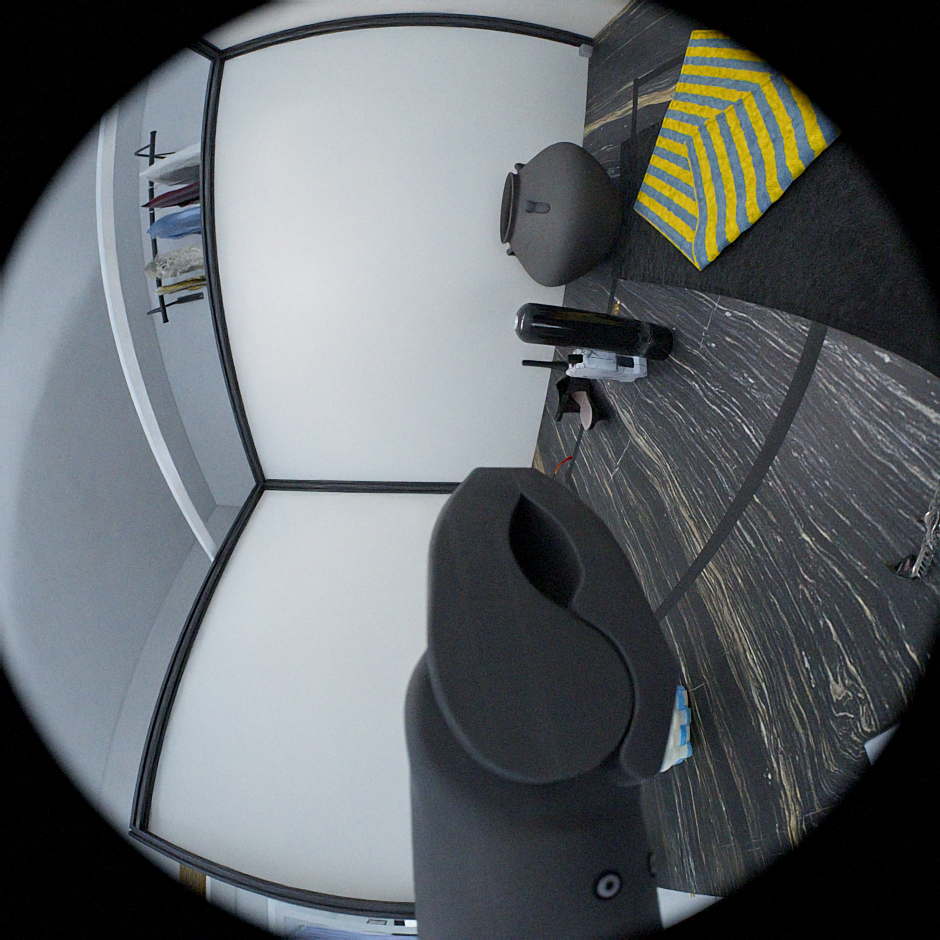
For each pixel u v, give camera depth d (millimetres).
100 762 507
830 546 174
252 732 468
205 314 1275
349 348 845
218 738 433
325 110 462
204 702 486
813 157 103
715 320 314
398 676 631
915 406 92
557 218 428
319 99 439
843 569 156
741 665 250
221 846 246
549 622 78
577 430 751
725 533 312
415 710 68
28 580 494
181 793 303
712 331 322
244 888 180
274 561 837
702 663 312
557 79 441
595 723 56
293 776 417
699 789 236
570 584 101
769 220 193
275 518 969
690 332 363
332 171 567
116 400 1047
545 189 415
